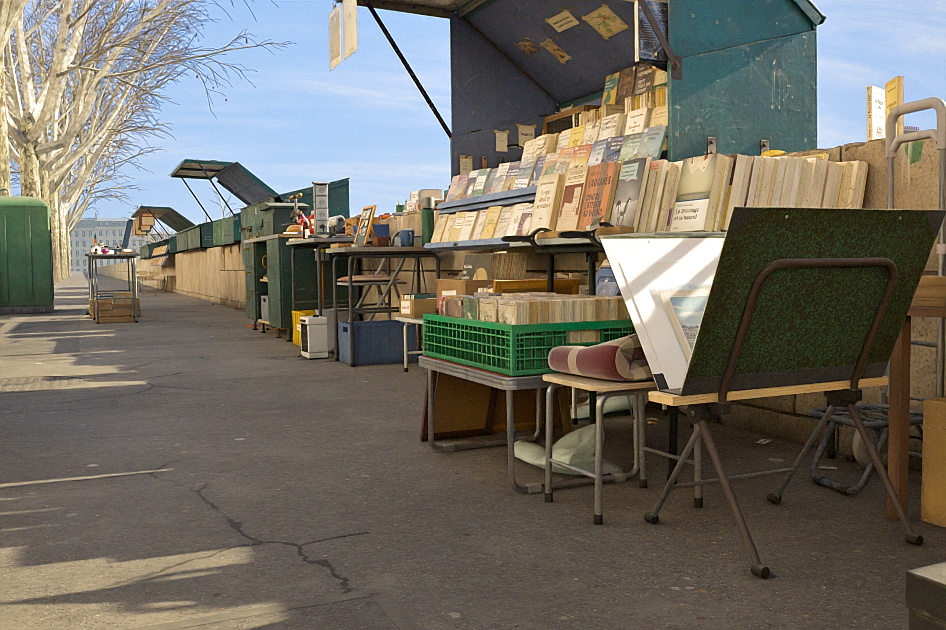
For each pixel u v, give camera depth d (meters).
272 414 3.436
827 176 2.412
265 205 8.397
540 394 2.814
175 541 1.849
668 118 3.112
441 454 2.670
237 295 12.459
